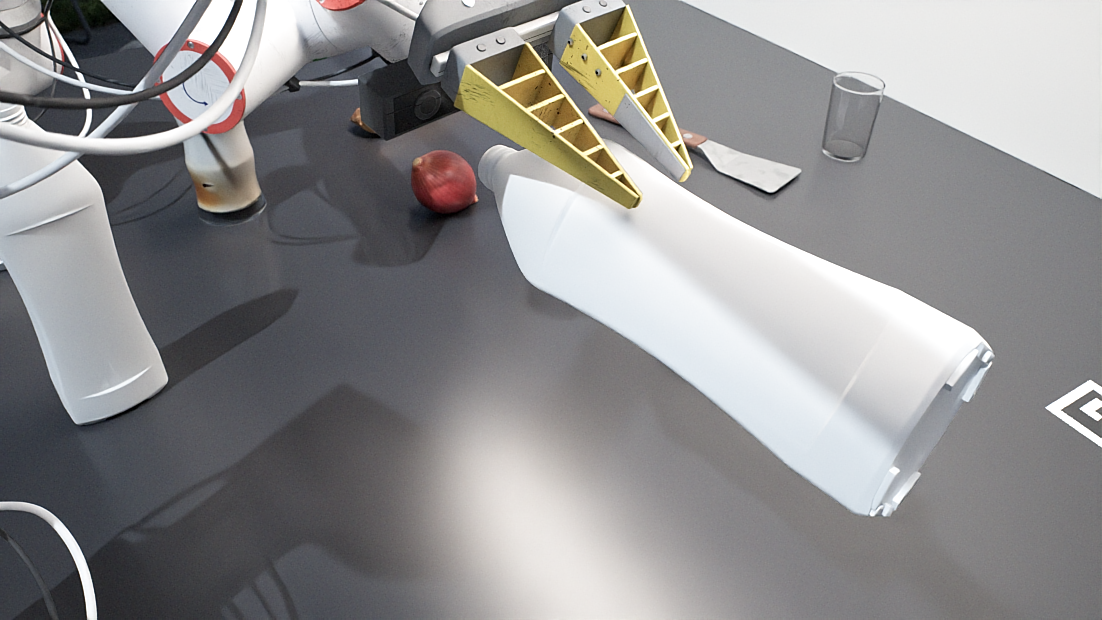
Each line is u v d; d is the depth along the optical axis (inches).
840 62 52.04
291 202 40.25
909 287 35.39
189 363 31.45
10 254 24.46
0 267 35.72
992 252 37.45
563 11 17.18
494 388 30.56
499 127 16.34
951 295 34.99
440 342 32.49
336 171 42.54
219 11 26.49
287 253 36.99
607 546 25.35
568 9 17.19
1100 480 27.31
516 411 29.68
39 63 37.62
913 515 26.25
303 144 44.74
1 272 35.81
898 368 12.86
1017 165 43.66
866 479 12.93
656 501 26.66
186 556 24.90
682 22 58.95
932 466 27.80
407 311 33.93
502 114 16.05
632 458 28.04
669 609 23.71
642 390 30.53
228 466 27.62
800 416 13.69
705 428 29.10
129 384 28.91
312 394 30.25
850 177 42.46
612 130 46.15
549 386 30.66
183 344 32.28
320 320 33.46
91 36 129.72
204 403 29.84
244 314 33.71
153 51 26.66
